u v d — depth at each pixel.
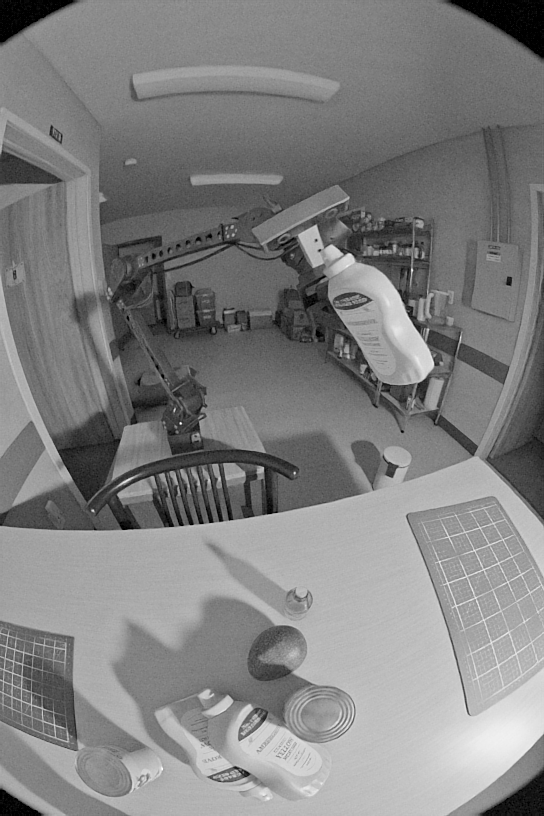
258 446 0.753
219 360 3.471
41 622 0.249
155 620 0.311
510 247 0.867
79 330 1.425
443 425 1.955
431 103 0.526
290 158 1.915
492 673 0.149
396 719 0.150
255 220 0.338
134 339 4.987
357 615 0.317
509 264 0.928
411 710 0.155
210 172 2.242
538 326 0.986
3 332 0.566
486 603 0.265
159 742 0.131
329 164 1.988
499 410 1.338
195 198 3.252
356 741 0.133
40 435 0.793
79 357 1.504
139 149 1.344
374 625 0.296
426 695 0.169
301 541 0.453
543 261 0.746
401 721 0.144
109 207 2.735
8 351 0.604
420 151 1.189
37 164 0.535
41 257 1.069
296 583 0.379
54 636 0.235
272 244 0.260
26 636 0.211
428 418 2.119
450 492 0.515
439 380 1.800
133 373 3.227
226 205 3.898
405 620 0.291
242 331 4.916
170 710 0.156
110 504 0.485
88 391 1.645
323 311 0.335
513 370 1.175
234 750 0.102
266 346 3.979
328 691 0.166
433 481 0.553
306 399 2.459
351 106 0.839
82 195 0.975
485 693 0.124
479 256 1.136
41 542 0.398
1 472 0.533
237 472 0.662
